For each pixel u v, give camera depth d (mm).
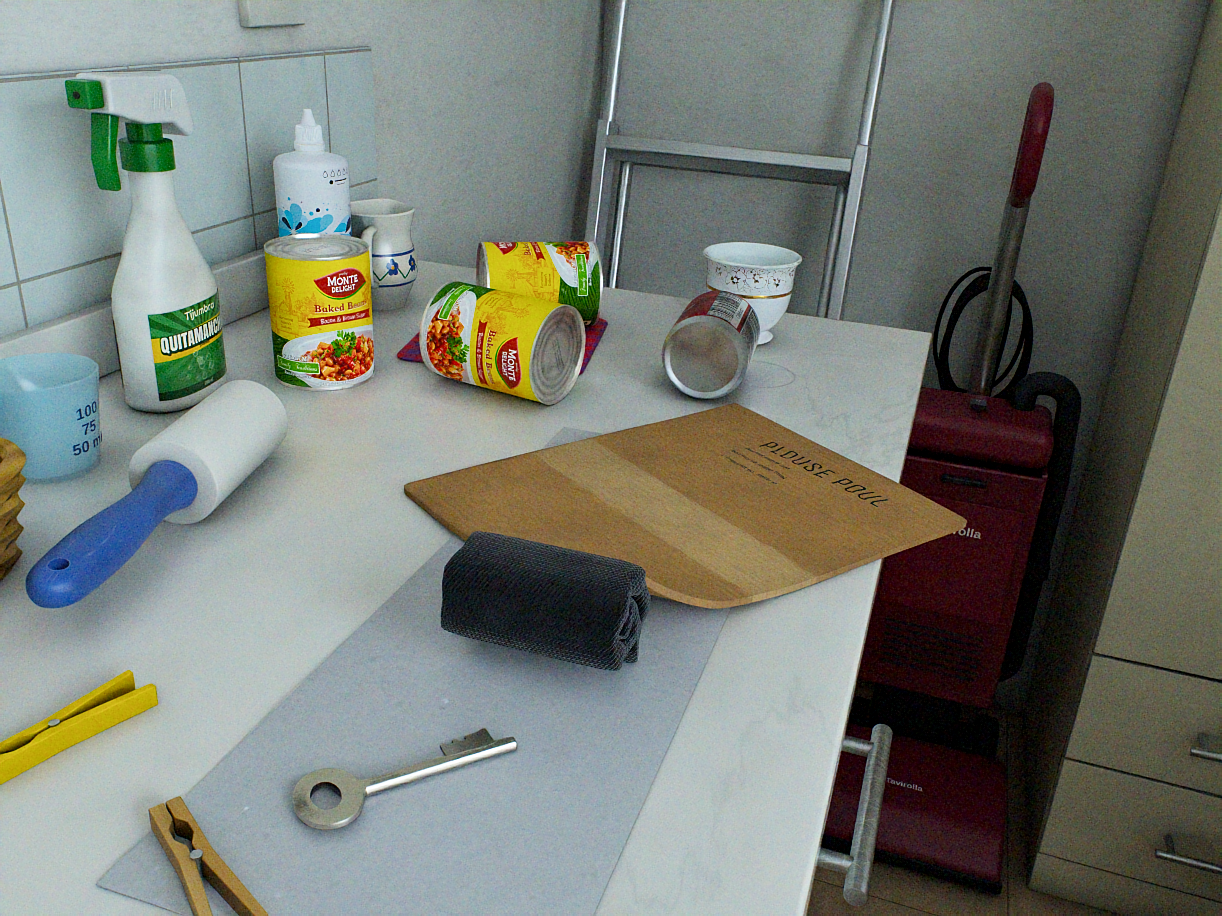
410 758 441
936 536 645
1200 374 1240
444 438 741
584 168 1773
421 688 484
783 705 488
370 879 383
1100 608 1407
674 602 561
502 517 628
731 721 476
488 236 1461
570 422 778
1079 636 1523
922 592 1578
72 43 755
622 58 1672
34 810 408
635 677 499
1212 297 1207
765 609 561
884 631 1624
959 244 1692
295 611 537
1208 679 1377
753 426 775
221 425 624
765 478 695
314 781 420
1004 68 1580
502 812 416
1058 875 1555
